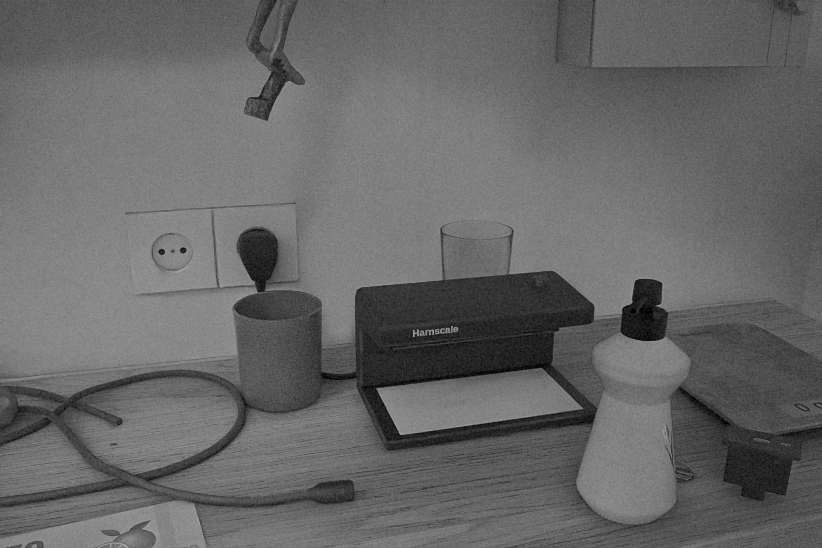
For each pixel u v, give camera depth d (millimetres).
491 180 856
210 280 794
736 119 919
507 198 868
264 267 780
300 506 574
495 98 829
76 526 545
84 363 794
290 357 691
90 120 726
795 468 623
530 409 692
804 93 935
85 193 744
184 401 729
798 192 977
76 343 786
